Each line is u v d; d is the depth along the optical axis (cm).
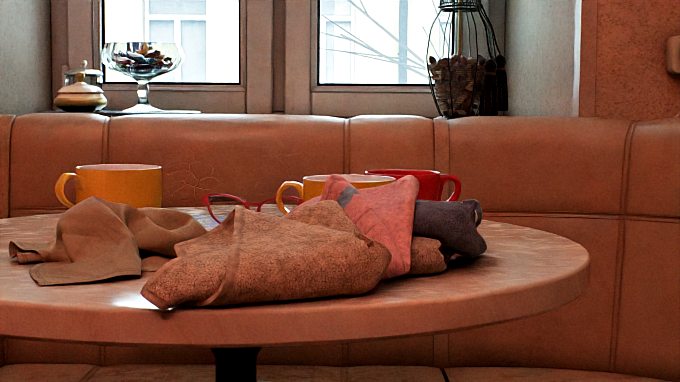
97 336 89.3
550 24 218.9
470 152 192.6
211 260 90.0
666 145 185.6
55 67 244.8
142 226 110.9
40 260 110.6
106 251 106.1
